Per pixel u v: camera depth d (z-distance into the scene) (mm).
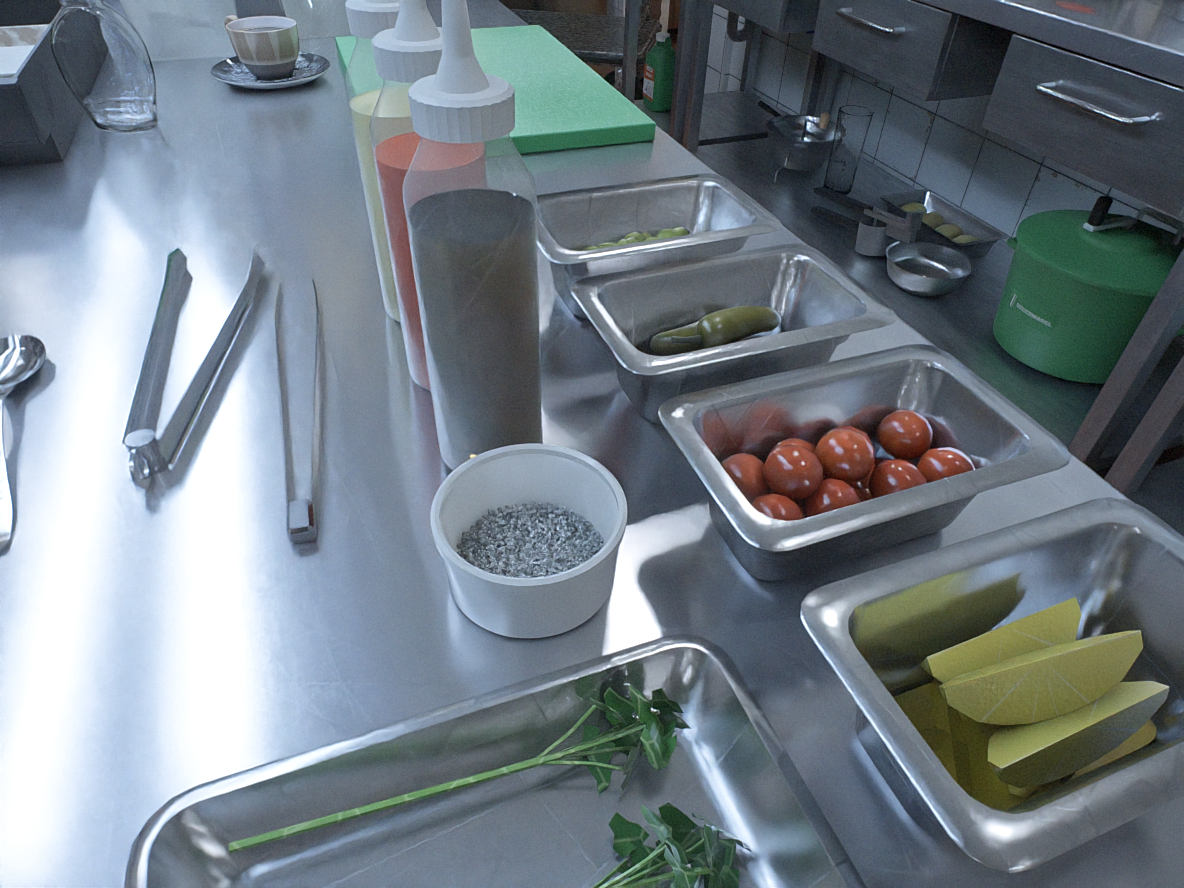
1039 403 1533
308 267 605
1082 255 1468
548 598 326
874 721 251
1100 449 1380
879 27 1548
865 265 1961
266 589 366
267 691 325
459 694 326
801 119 2446
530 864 275
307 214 678
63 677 328
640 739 284
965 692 280
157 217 667
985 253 1998
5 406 466
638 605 364
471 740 297
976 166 2149
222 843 271
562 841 281
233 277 591
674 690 321
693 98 2428
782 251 504
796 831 271
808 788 278
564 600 332
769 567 360
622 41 3240
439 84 307
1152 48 1101
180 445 440
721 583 375
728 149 2565
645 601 366
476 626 353
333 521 400
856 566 385
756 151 2557
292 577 372
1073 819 229
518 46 1046
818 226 2130
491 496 387
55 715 315
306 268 604
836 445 367
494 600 329
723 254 499
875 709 255
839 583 295
